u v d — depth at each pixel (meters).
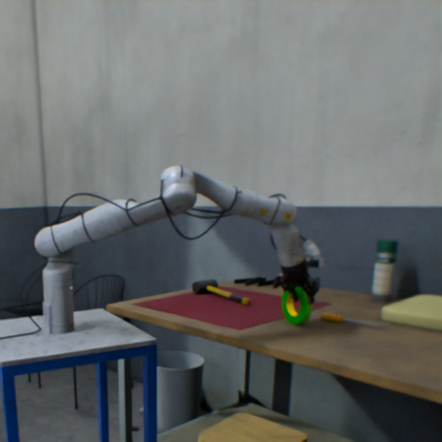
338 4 1.987
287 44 2.186
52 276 1.519
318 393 2.377
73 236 1.439
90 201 3.564
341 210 2.128
